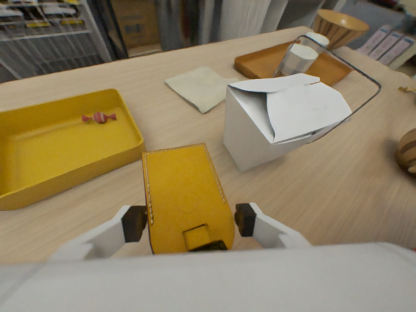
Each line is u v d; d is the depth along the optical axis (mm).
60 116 206
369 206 214
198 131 246
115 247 78
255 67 380
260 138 128
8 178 164
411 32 1298
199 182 119
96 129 217
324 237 182
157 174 117
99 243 69
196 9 742
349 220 198
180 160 128
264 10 767
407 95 420
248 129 142
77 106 209
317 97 140
